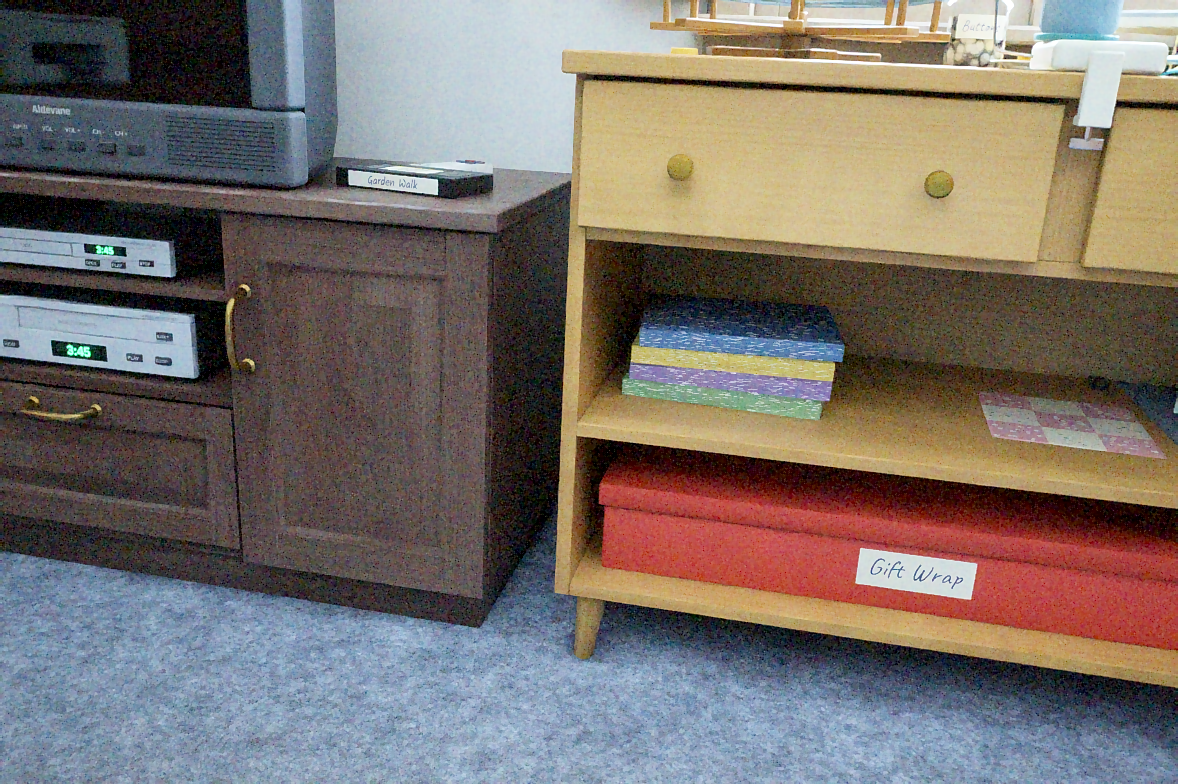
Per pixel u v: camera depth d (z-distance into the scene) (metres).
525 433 1.479
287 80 1.219
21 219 1.465
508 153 1.722
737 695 1.300
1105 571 1.194
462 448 1.294
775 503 1.269
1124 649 1.210
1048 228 1.052
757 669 1.359
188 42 1.235
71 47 1.271
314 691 1.267
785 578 1.293
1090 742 1.241
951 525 1.230
